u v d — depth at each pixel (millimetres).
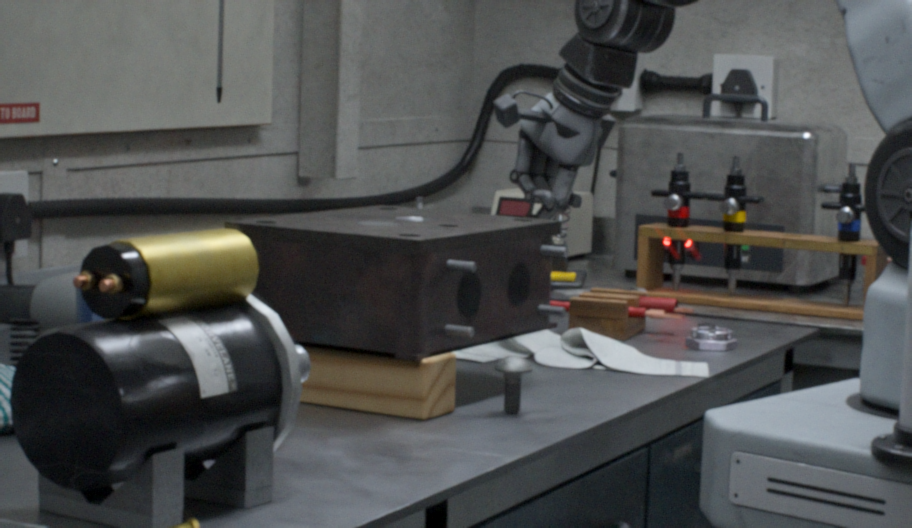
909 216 1481
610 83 1844
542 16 2843
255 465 1246
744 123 2458
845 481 1368
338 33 2423
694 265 2490
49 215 1995
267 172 2408
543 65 2835
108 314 1182
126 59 2086
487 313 1630
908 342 1338
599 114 1858
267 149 2397
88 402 1149
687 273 2496
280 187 2439
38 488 1215
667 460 1794
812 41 2666
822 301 2370
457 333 1565
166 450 1178
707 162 2469
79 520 1196
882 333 1497
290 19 2424
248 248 1264
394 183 2709
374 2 2613
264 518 1220
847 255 2230
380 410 1569
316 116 2448
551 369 1814
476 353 1877
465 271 1560
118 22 2067
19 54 1923
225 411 1213
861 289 2505
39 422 1173
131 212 2129
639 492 1734
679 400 1809
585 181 2838
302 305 1589
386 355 1552
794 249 2429
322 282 1576
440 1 2786
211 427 1206
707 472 1471
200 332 1215
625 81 1856
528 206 2700
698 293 2327
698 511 1889
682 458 1831
